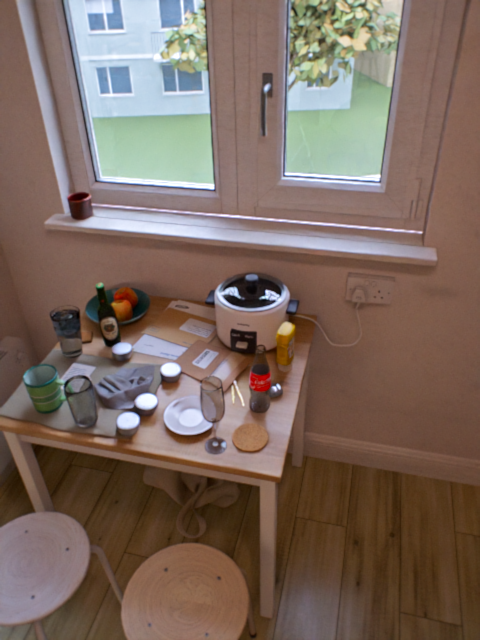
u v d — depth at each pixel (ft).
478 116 4.637
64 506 6.991
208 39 5.113
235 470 4.408
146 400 4.892
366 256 5.352
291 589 6.045
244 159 5.670
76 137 5.993
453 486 7.084
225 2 4.872
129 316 5.936
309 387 6.877
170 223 5.989
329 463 7.436
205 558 4.793
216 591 4.553
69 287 6.891
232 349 5.435
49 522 5.124
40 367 4.942
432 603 5.882
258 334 5.332
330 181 5.578
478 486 7.074
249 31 4.905
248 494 7.066
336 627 5.707
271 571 5.243
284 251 5.545
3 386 6.628
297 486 7.147
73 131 5.960
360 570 6.201
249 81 5.211
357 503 6.915
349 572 6.185
